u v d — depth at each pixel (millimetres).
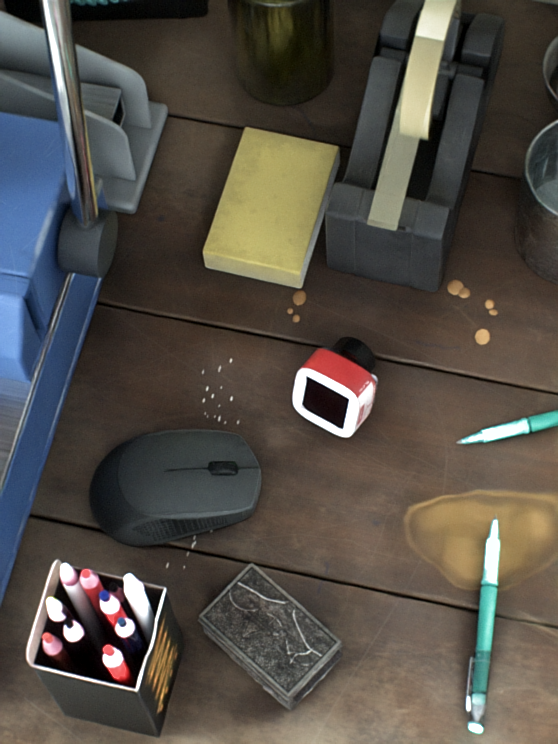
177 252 1110
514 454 1042
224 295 1095
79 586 896
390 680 986
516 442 1045
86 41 1184
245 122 1150
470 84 1072
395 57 1087
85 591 898
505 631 995
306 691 959
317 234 1109
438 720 975
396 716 977
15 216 952
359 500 1033
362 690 984
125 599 913
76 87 867
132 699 898
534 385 1061
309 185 1102
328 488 1037
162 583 1016
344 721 977
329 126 1146
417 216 1030
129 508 1003
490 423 1051
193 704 985
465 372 1067
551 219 1022
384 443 1048
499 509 1027
